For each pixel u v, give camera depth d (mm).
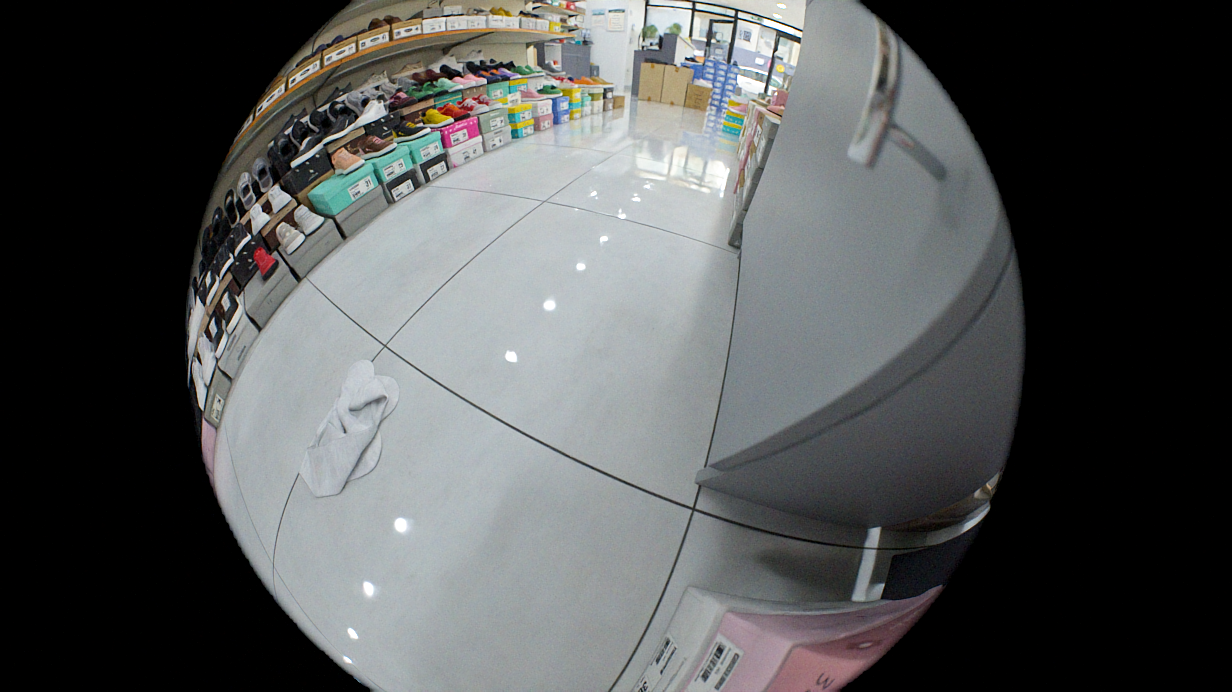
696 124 1798
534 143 1167
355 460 275
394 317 455
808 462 149
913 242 62
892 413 82
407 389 368
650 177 890
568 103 1505
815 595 200
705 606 168
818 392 115
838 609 123
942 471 83
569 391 385
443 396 367
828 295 131
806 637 66
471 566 237
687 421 363
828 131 151
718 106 2803
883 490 136
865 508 179
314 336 416
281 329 420
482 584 225
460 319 458
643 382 398
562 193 775
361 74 772
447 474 301
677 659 137
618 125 1495
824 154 160
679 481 314
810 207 183
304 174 514
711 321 478
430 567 226
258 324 424
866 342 87
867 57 56
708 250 617
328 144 555
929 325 51
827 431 117
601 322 465
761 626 103
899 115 52
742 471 210
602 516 287
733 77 2384
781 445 150
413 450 314
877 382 79
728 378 290
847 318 107
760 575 234
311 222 505
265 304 411
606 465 324
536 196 760
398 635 147
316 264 574
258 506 158
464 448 325
